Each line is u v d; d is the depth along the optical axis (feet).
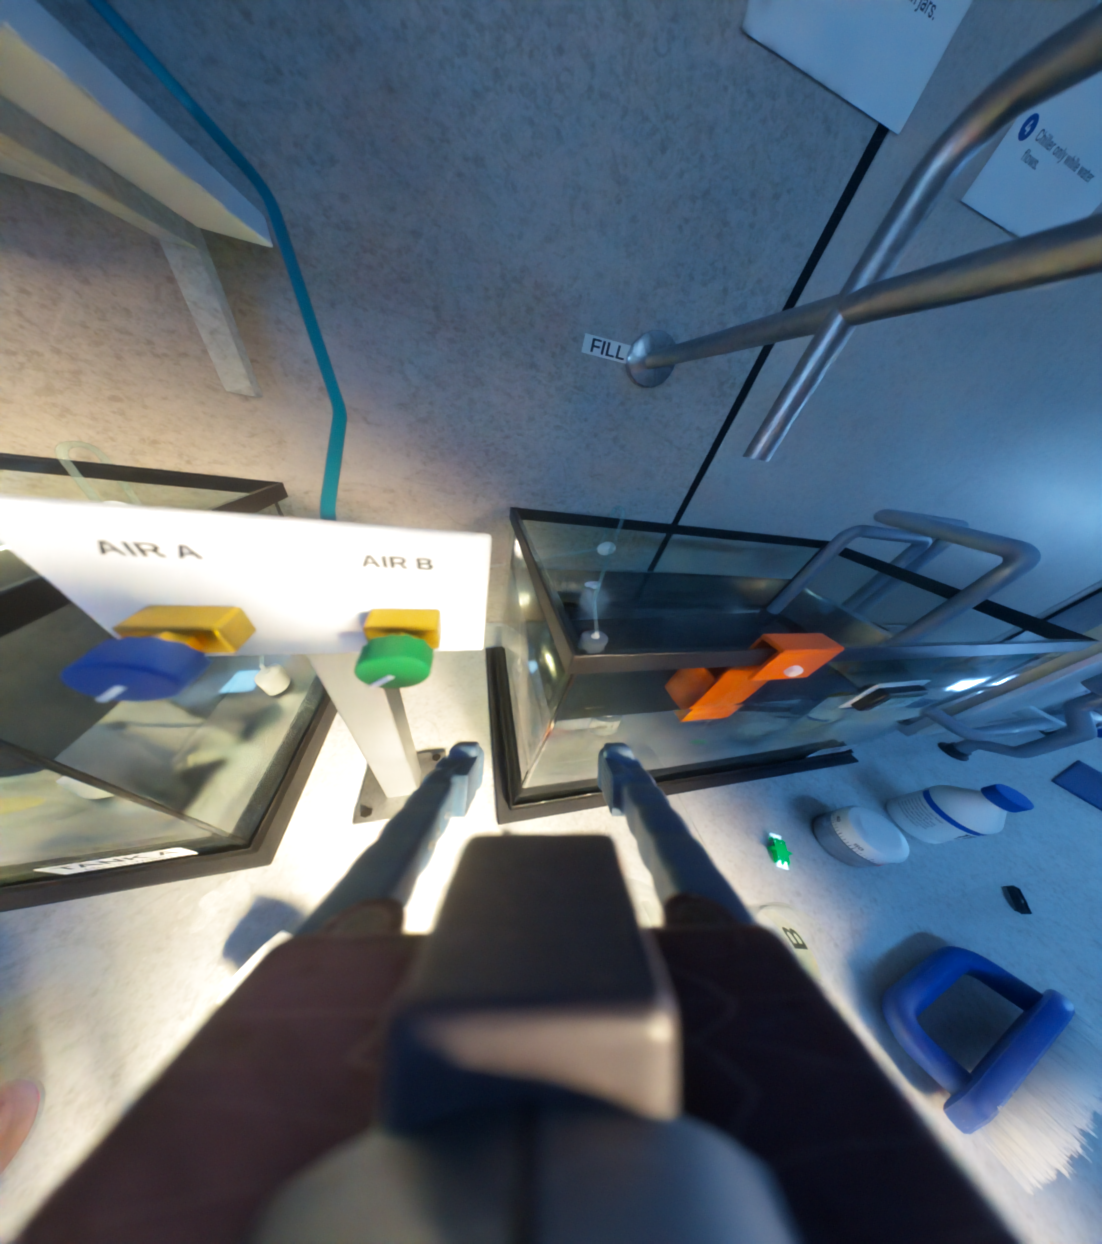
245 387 0.874
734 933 0.208
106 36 0.551
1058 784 1.691
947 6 0.678
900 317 1.088
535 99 0.669
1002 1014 0.889
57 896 0.786
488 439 1.124
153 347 0.820
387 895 0.276
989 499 1.851
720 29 0.651
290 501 1.150
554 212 0.783
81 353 0.805
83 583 0.355
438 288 0.839
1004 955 1.008
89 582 0.355
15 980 0.685
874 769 1.579
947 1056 0.740
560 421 1.125
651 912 0.847
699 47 0.661
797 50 0.682
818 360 0.527
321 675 0.570
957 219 0.932
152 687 0.325
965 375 1.281
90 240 0.691
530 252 0.823
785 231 0.883
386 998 0.165
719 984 0.176
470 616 0.507
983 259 0.351
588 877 0.182
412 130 0.668
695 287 0.933
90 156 0.499
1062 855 1.340
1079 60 0.303
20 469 0.870
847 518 1.746
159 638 0.334
